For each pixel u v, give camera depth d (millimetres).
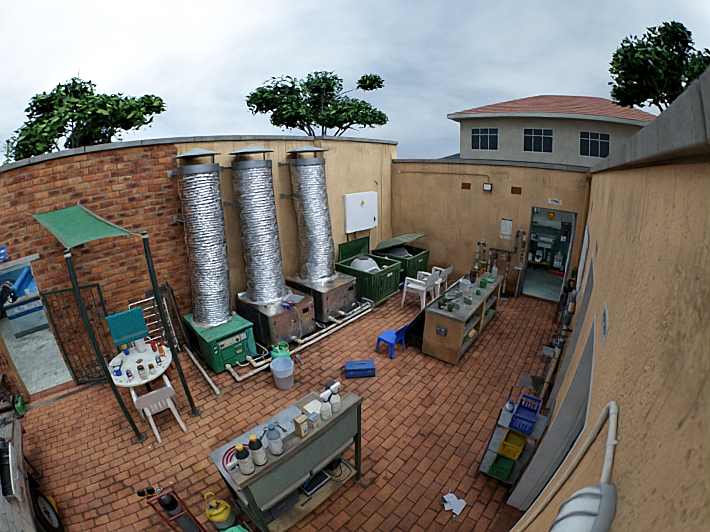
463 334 4237
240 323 4424
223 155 4733
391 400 3565
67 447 2255
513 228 6008
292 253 6278
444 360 4261
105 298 3702
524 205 5714
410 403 3487
